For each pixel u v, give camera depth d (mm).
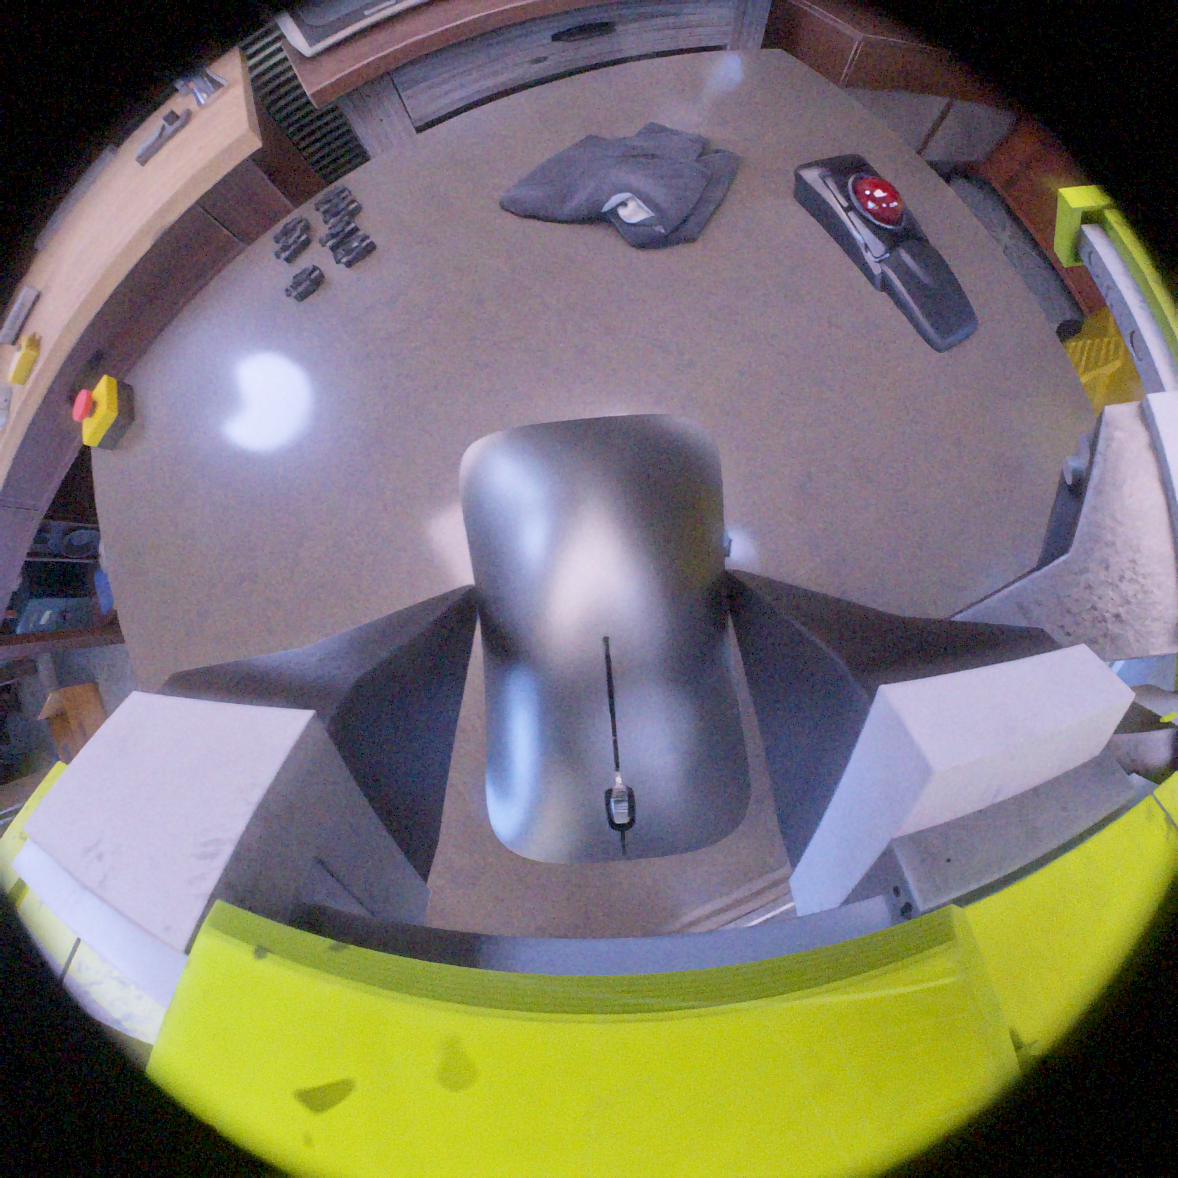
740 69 311
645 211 296
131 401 363
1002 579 312
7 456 282
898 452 318
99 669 1205
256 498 354
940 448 315
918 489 318
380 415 344
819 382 322
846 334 318
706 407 328
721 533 93
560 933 344
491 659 90
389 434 344
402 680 61
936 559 318
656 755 85
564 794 89
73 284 242
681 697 82
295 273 322
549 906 344
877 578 322
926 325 300
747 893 333
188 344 361
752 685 80
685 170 295
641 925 339
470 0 261
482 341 338
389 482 345
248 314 354
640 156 311
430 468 342
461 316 339
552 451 86
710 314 326
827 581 325
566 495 82
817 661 51
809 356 322
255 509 354
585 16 322
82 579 1001
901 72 386
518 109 331
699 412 329
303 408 349
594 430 87
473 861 347
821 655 50
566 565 79
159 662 368
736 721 97
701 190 304
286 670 52
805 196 300
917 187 303
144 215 231
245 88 233
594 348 333
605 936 341
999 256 298
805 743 54
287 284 350
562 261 332
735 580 89
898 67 372
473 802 345
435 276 340
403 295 342
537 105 329
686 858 335
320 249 347
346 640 64
